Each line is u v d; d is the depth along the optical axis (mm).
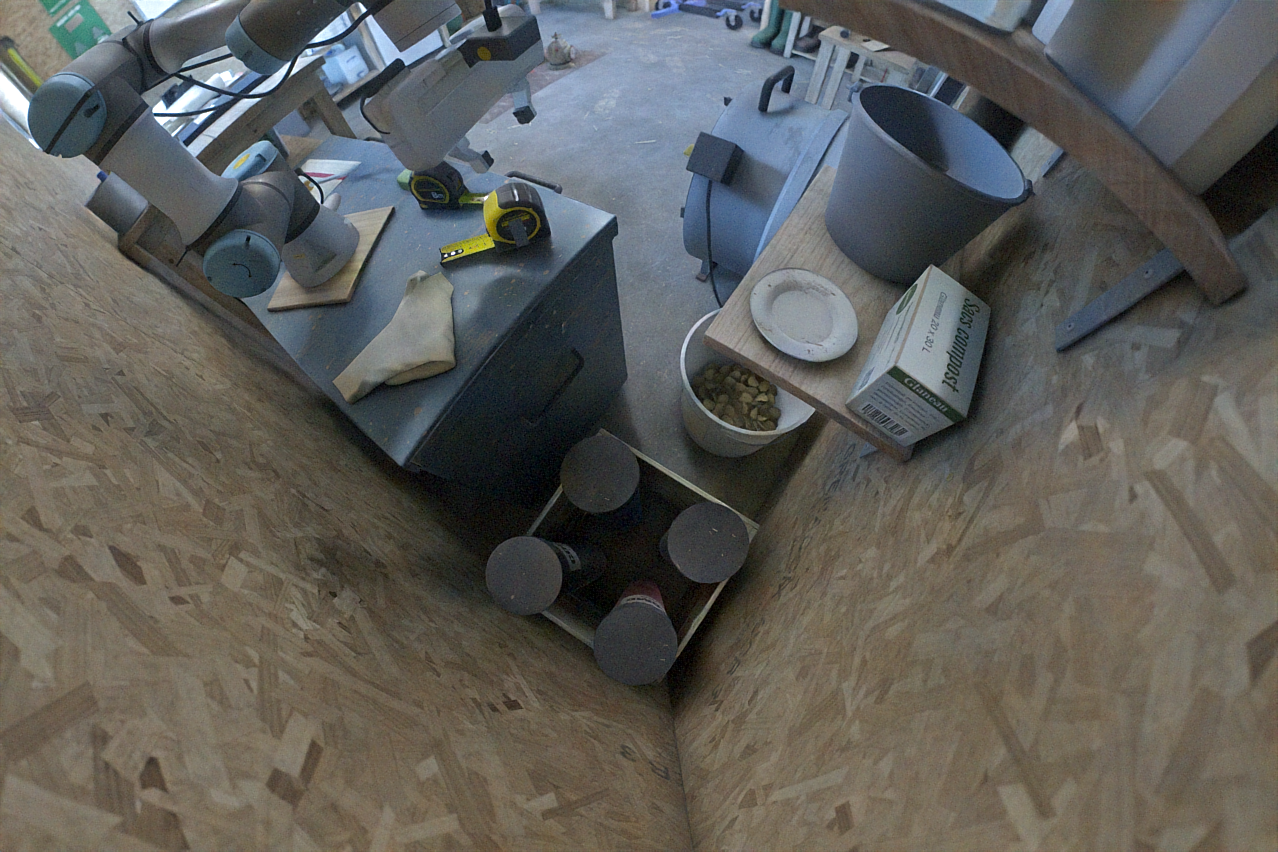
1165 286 94
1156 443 88
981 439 236
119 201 300
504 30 188
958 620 168
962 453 253
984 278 334
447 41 1845
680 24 1874
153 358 283
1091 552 105
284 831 77
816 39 1578
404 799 141
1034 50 82
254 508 279
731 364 1008
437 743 203
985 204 237
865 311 378
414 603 375
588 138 1373
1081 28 52
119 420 171
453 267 457
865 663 224
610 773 285
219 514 225
